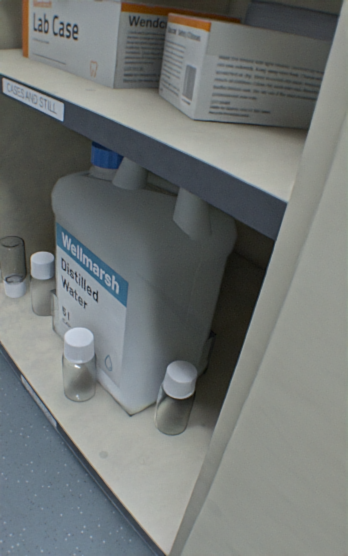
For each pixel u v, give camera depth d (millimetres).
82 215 410
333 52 119
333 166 113
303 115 271
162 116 252
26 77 317
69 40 335
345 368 132
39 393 493
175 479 427
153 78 322
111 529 529
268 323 179
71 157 617
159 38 304
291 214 153
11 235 620
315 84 259
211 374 556
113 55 294
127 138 227
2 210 587
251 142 230
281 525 183
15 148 549
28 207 614
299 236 153
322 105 129
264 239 762
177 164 205
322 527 163
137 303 392
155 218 382
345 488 147
